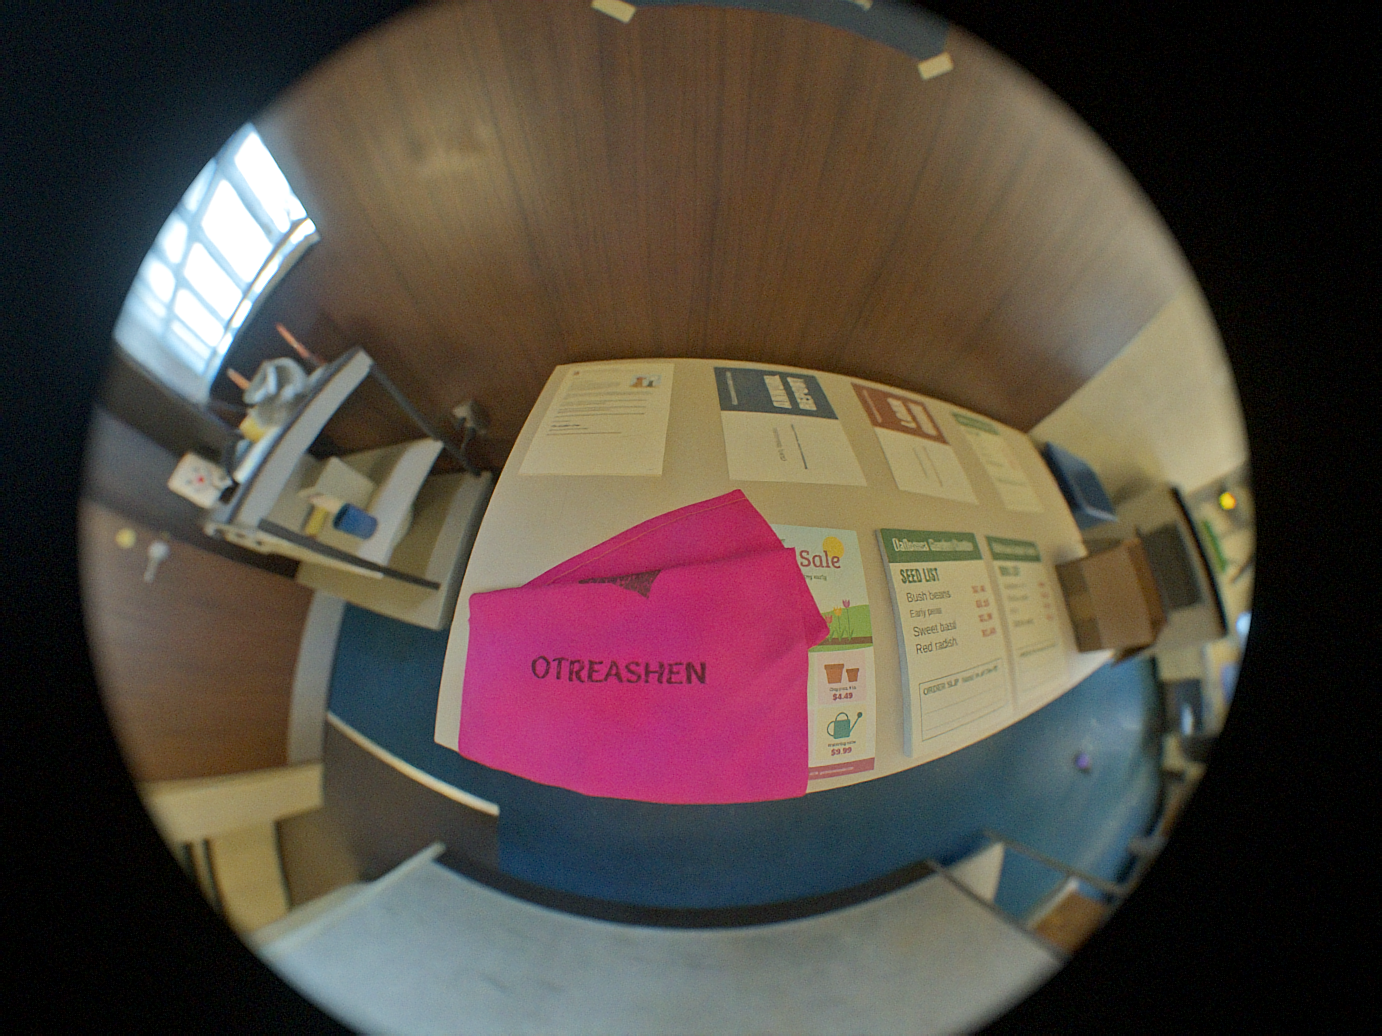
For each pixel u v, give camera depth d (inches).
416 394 19.65
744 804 25.46
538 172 6.35
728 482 12.38
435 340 14.86
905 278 9.57
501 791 25.70
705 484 12.36
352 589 24.53
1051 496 11.94
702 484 12.36
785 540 10.76
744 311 14.44
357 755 24.19
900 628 8.79
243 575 15.45
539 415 15.14
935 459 13.10
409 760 25.85
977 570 9.42
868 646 8.66
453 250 9.14
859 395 15.63
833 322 13.93
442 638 35.57
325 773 20.47
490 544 11.31
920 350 13.74
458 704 8.17
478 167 5.25
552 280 12.44
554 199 7.87
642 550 10.91
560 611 9.44
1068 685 5.75
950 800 20.17
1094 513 10.18
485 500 32.49
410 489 20.94
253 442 8.88
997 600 8.96
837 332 14.55
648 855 22.37
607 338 16.89
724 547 10.61
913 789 22.76
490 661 8.49
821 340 15.44
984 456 13.54
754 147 5.43
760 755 7.24
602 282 12.91
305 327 8.91
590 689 8.09
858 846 20.14
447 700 8.20
